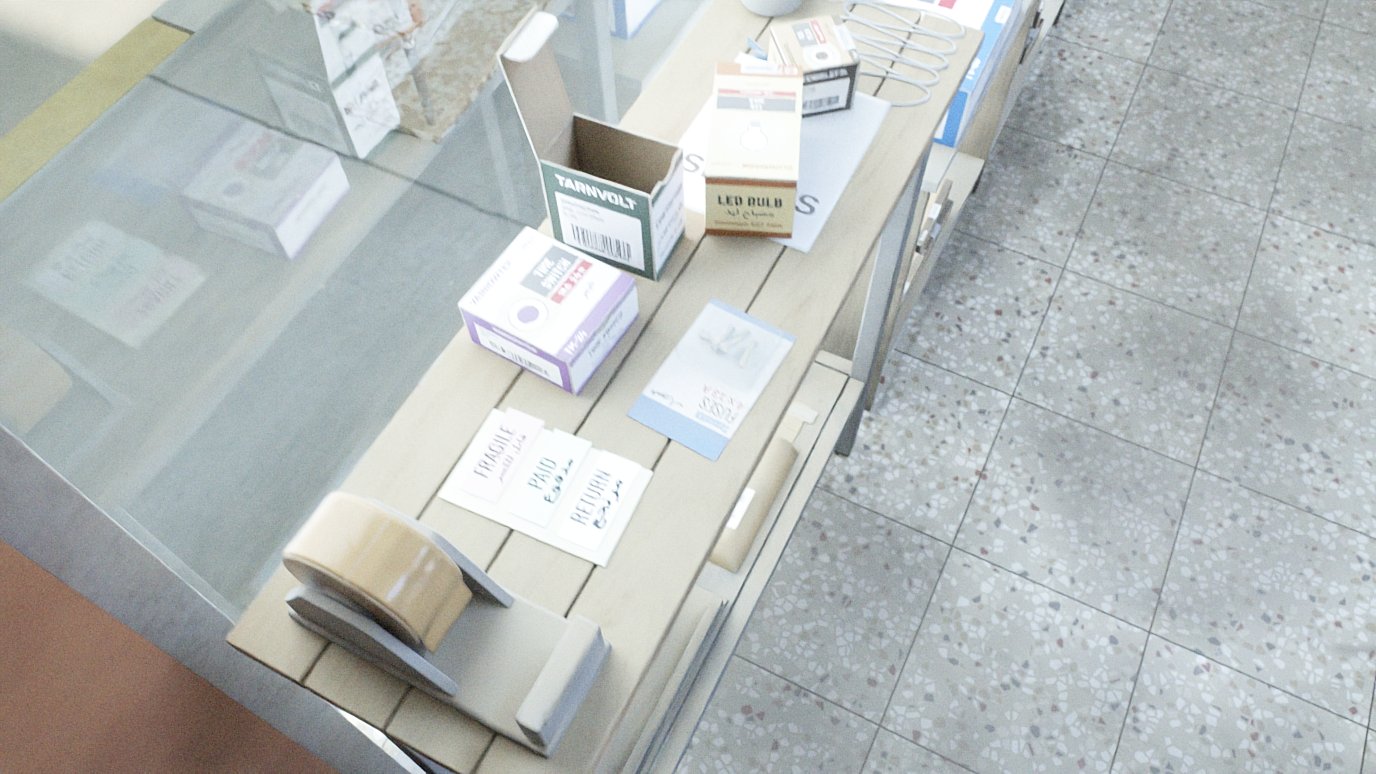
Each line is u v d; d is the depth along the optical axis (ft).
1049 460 5.333
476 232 6.199
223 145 6.611
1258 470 5.289
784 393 2.486
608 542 2.277
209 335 5.815
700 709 3.941
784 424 4.594
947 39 3.148
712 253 2.719
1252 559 5.031
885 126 2.962
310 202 6.342
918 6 4.050
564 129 2.532
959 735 4.602
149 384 5.644
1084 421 5.455
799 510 4.381
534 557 2.267
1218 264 6.006
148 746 2.176
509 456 2.392
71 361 5.731
